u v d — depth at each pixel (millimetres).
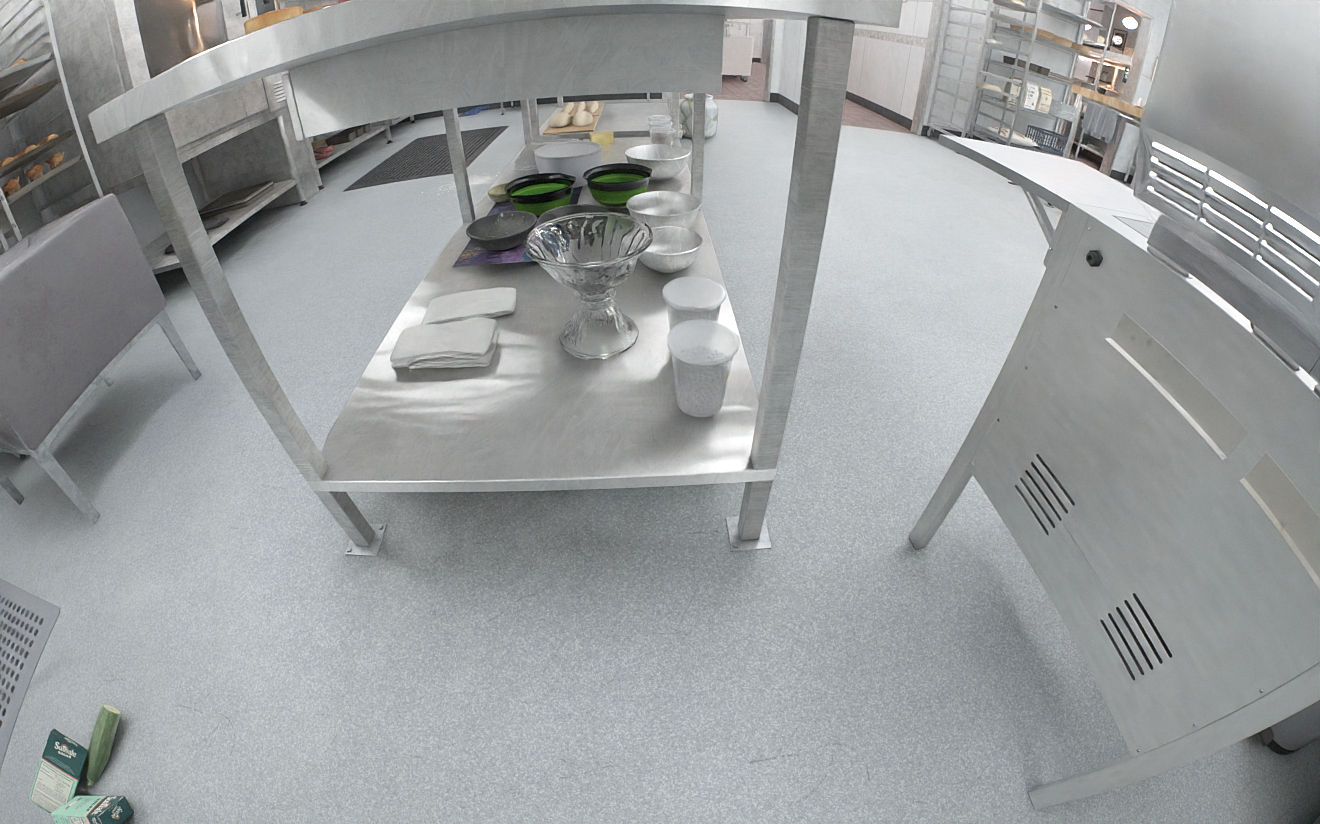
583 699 720
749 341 1456
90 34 806
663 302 1187
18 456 887
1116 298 445
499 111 4594
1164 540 396
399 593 832
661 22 660
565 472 795
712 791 617
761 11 409
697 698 729
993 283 1850
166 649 639
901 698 717
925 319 1595
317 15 295
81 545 749
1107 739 601
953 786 595
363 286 1716
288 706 631
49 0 591
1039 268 2027
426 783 586
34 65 648
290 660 695
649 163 1784
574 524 977
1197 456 356
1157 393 405
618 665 768
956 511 1008
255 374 587
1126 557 449
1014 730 649
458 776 603
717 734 685
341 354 1386
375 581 844
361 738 620
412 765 604
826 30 387
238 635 706
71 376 744
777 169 2828
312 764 567
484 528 958
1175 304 368
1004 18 2925
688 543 953
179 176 397
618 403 920
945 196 2710
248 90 1785
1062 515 558
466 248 1427
